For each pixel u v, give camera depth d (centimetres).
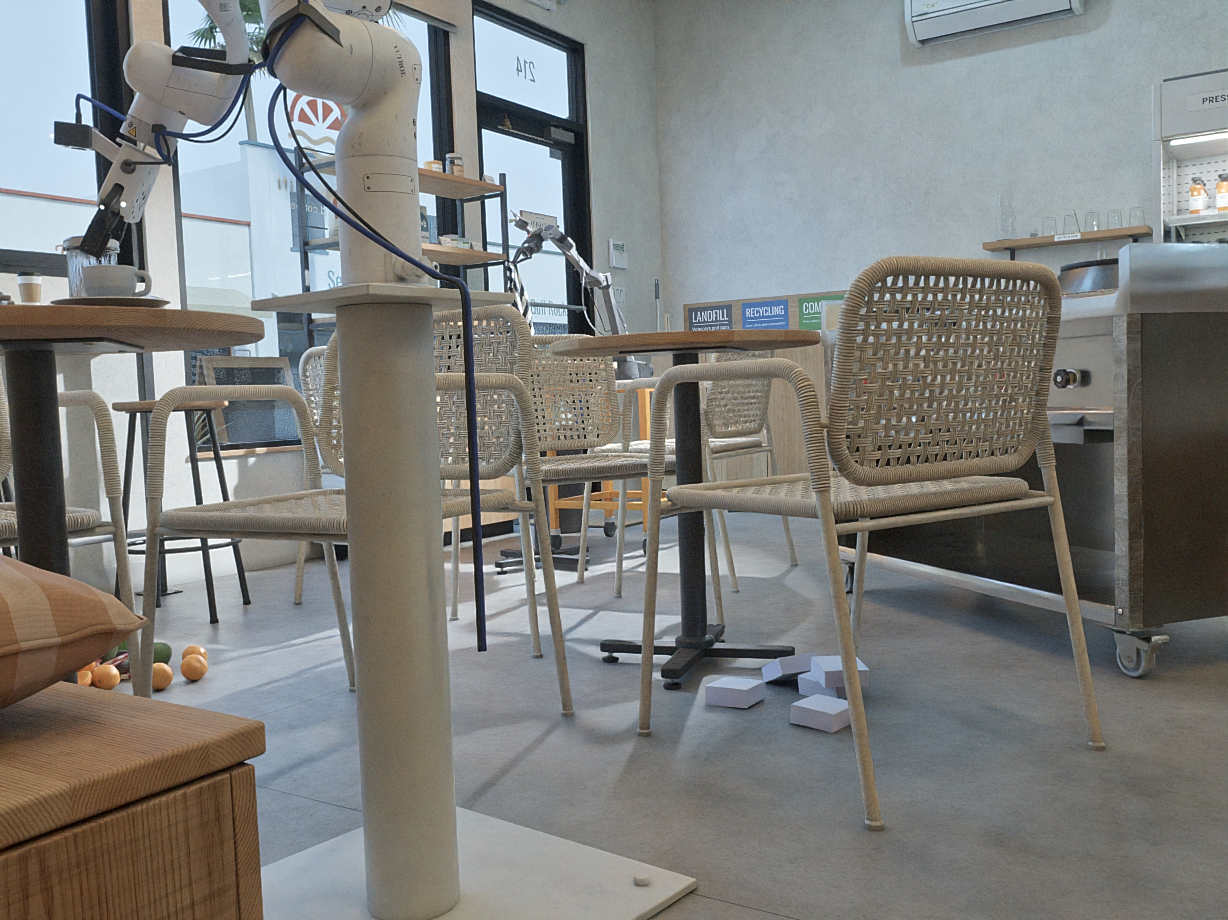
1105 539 299.9
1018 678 230.0
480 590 122.8
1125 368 220.3
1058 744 187.5
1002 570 275.4
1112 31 538.5
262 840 158.8
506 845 150.7
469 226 533.1
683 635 250.5
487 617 316.0
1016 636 267.8
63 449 362.8
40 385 144.5
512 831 155.5
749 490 203.2
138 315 126.8
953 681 229.5
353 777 184.3
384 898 129.6
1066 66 551.0
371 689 128.1
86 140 155.1
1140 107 534.3
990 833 151.6
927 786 170.2
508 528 514.5
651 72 675.0
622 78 647.5
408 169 126.8
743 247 655.4
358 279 125.7
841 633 156.7
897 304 160.1
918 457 343.6
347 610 335.1
